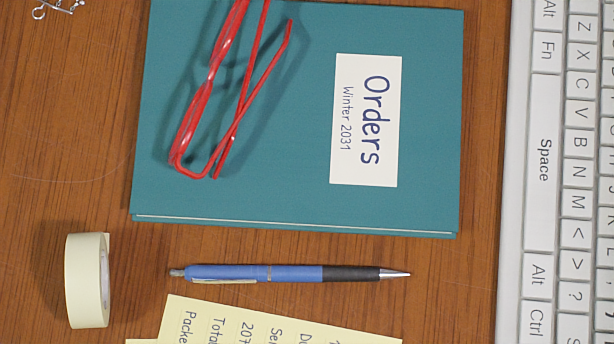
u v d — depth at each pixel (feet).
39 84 3.087
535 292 2.878
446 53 3.051
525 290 2.880
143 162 2.973
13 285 2.942
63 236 2.976
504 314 2.882
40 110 3.068
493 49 3.111
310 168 2.968
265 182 2.958
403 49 3.055
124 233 2.978
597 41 3.077
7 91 3.082
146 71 3.040
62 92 3.081
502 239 2.939
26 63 3.104
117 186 3.011
